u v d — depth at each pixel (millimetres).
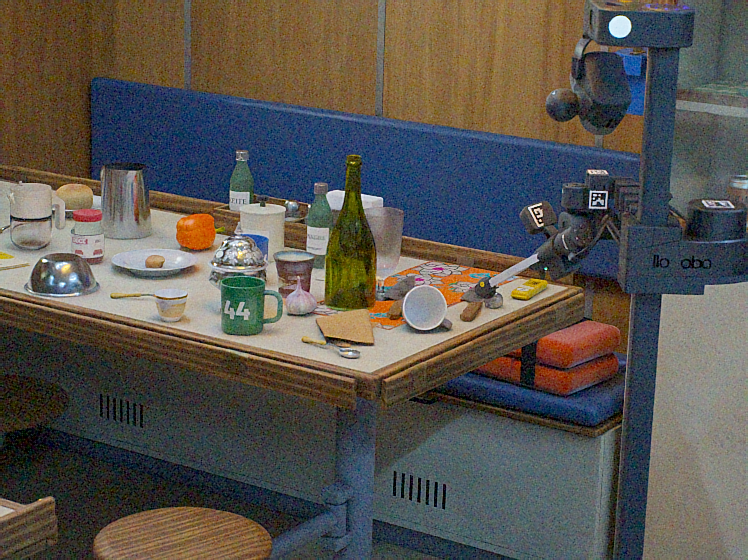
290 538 3387
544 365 3936
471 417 4043
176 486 4574
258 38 4662
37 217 3744
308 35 4575
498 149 4283
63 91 4912
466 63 4339
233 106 4690
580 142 4214
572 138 4223
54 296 3446
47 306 3405
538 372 3930
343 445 3515
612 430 3915
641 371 2611
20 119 4793
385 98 4485
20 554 2364
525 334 3423
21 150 4815
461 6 4317
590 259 4206
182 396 4503
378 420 4186
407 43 4419
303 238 3845
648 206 2550
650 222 2556
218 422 4455
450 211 4390
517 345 3404
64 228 3977
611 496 3967
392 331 3290
